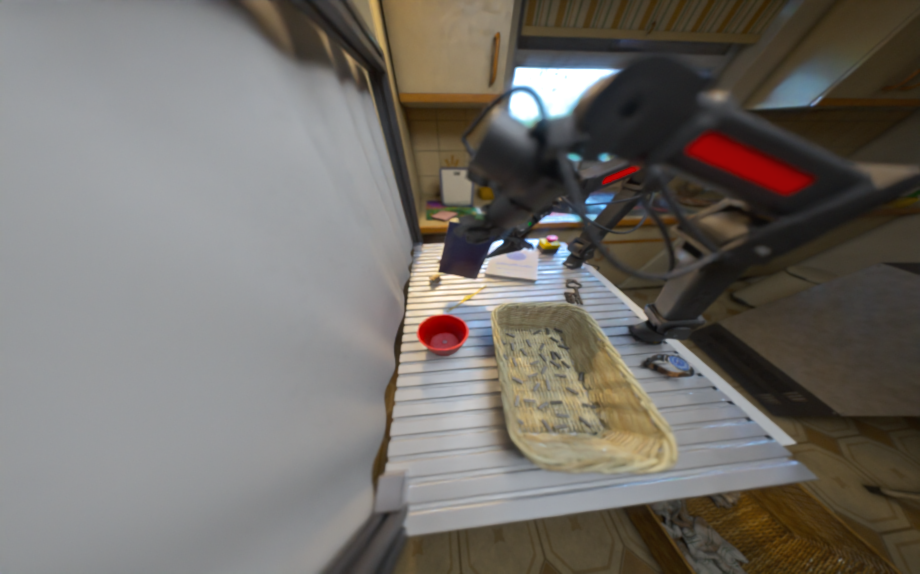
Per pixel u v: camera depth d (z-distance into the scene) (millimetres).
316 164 207
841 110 1122
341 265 253
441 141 1067
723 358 1181
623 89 132
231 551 111
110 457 73
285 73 183
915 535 708
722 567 623
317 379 194
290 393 160
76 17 77
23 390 61
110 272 77
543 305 429
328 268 229
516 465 298
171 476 86
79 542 64
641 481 287
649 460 228
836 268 1440
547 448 268
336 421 209
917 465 854
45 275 65
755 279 1820
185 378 98
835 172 158
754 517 737
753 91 1012
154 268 88
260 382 136
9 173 59
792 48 894
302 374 175
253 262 133
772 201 182
